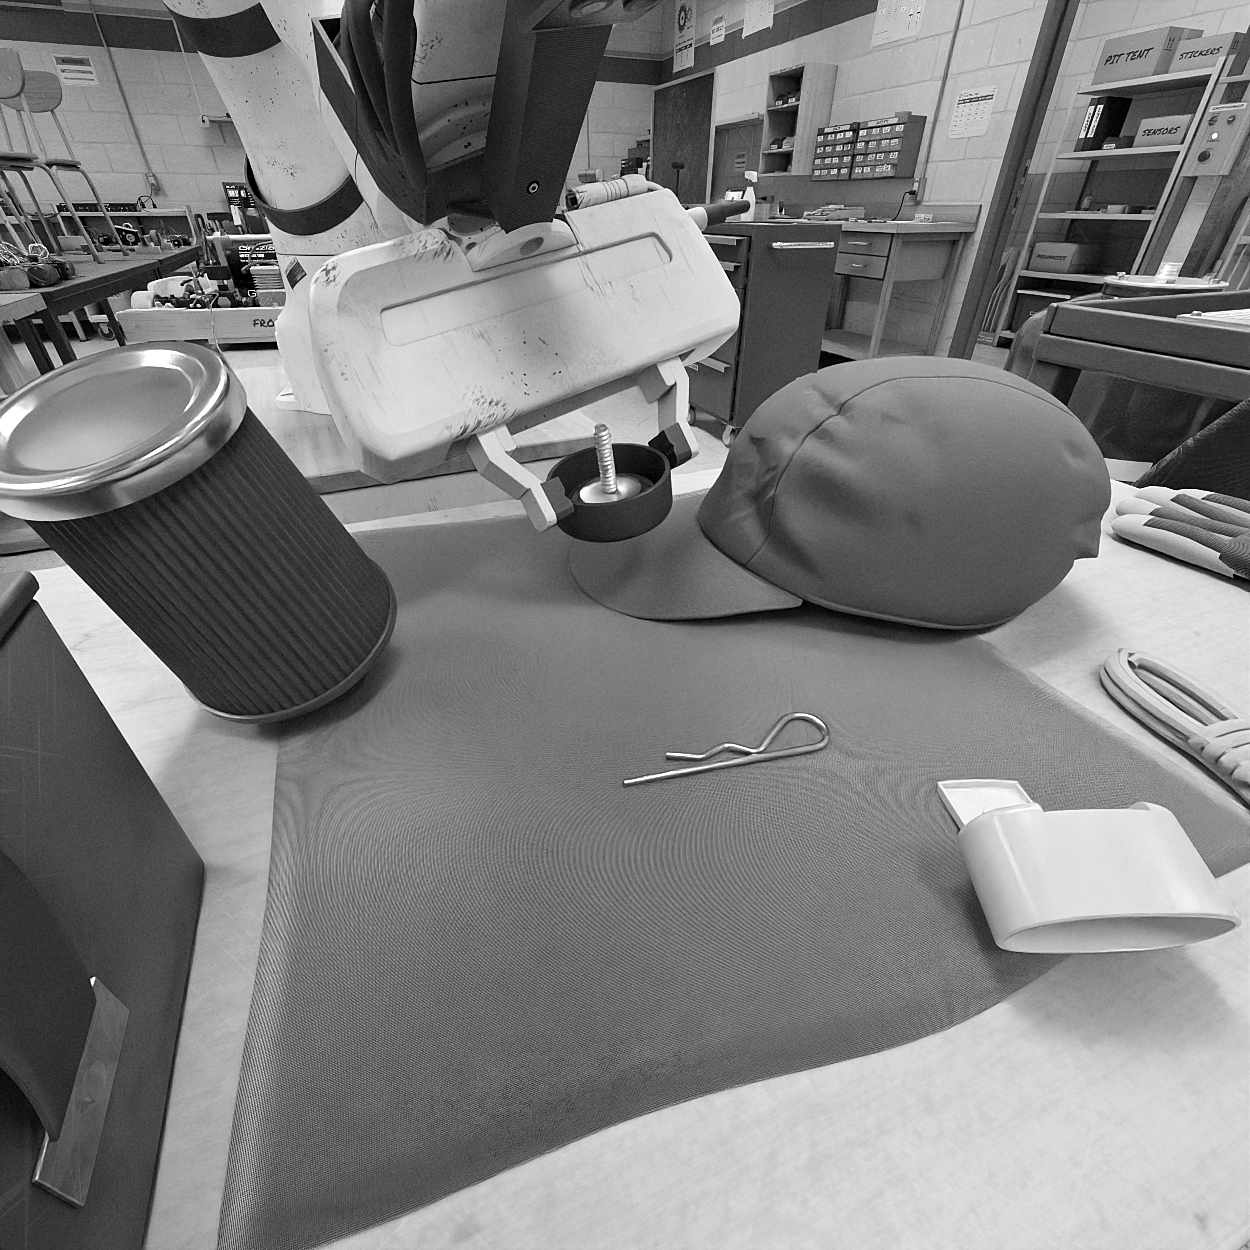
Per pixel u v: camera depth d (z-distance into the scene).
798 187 4.892
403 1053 0.158
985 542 0.272
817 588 0.300
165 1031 0.154
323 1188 0.137
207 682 0.221
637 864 0.204
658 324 0.285
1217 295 0.785
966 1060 0.158
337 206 0.545
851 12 4.103
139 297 1.226
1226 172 2.568
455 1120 0.147
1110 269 4.712
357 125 0.233
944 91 3.636
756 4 4.882
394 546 0.394
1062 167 4.865
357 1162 0.140
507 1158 0.141
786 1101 0.151
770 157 4.848
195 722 0.261
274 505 0.197
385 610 0.258
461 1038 0.161
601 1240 0.131
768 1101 0.151
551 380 0.262
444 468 0.537
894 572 0.282
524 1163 0.141
